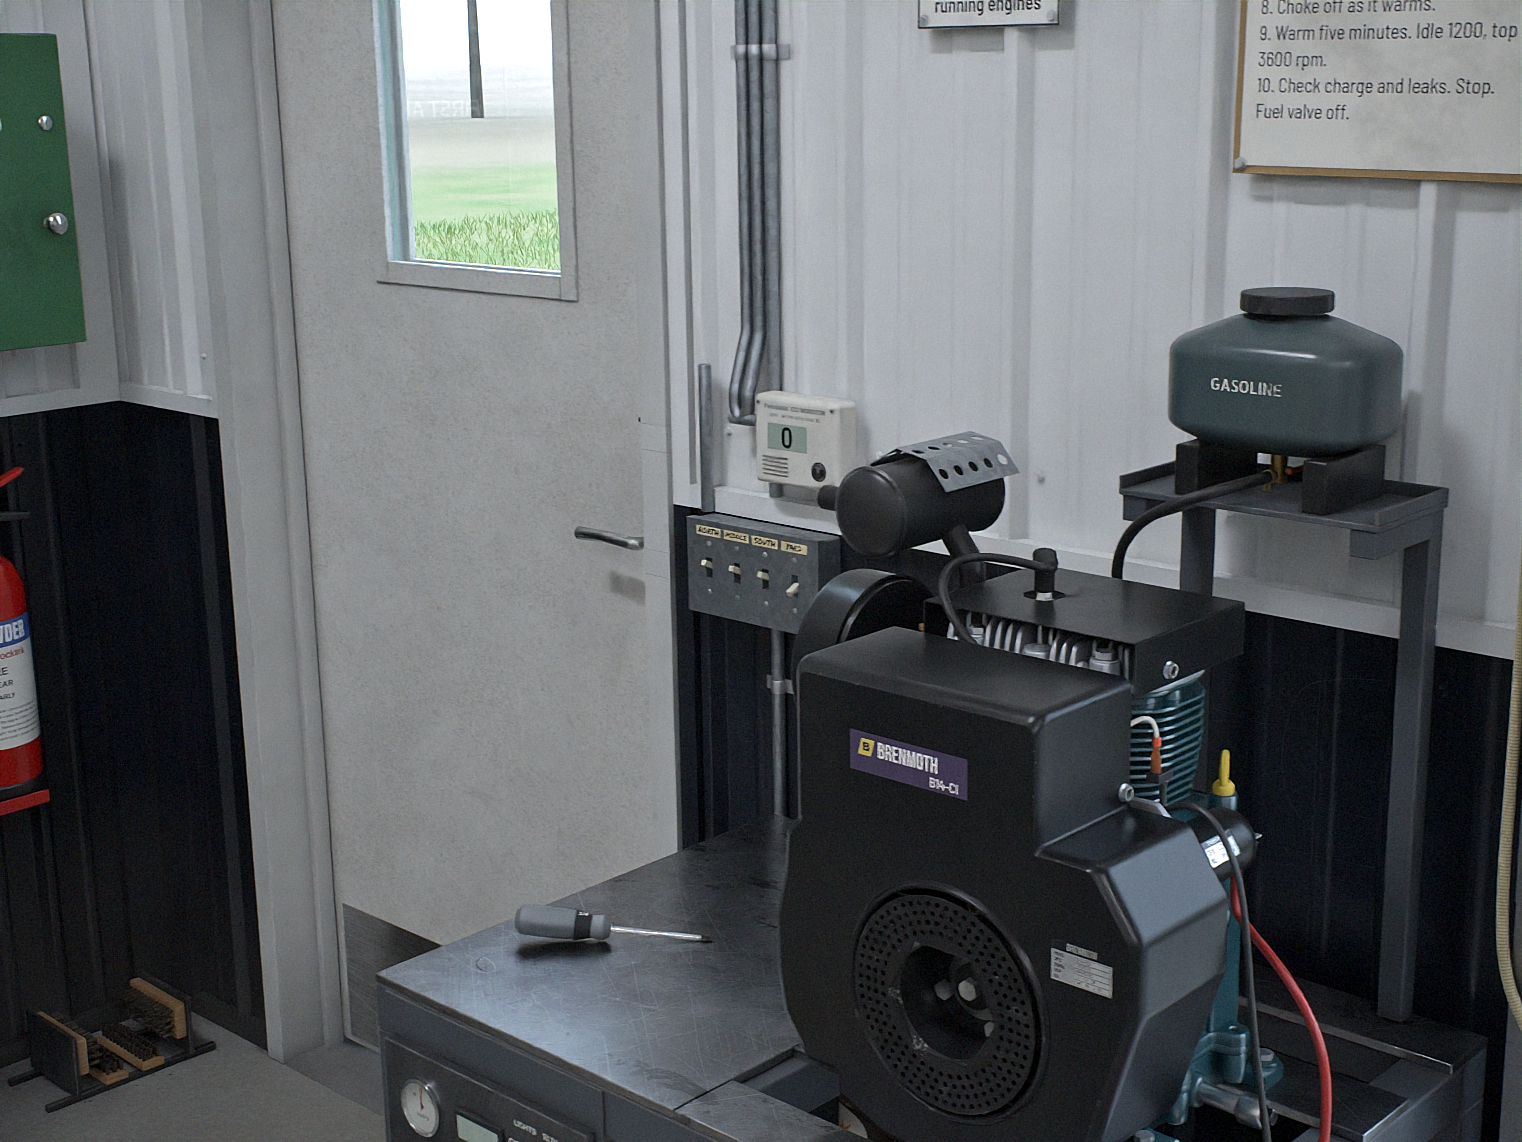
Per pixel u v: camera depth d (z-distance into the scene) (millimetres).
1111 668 1707
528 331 2875
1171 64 2026
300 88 3123
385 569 3208
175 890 3632
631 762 2899
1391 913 1960
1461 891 1982
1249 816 2125
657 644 2645
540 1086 1957
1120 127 2078
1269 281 1998
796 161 2372
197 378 3305
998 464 1923
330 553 3301
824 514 2420
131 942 3631
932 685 1654
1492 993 1981
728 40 2412
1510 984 1818
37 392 3357
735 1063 1916
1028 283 2185
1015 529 2246
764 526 2467
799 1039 1825
